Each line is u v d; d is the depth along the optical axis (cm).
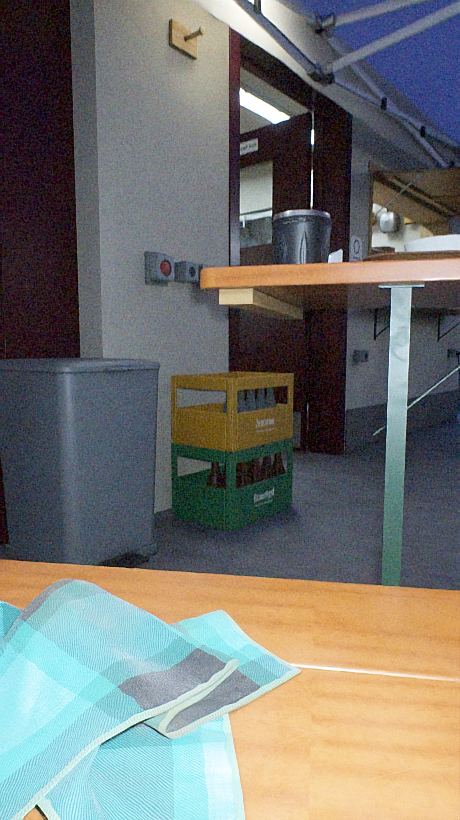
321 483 266.6
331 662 33.5
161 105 206.1
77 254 197.8
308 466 304.2
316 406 338.7
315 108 314.2
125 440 161.5
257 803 23.2
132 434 163.3
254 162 347.9
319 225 86.3
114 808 22.7
